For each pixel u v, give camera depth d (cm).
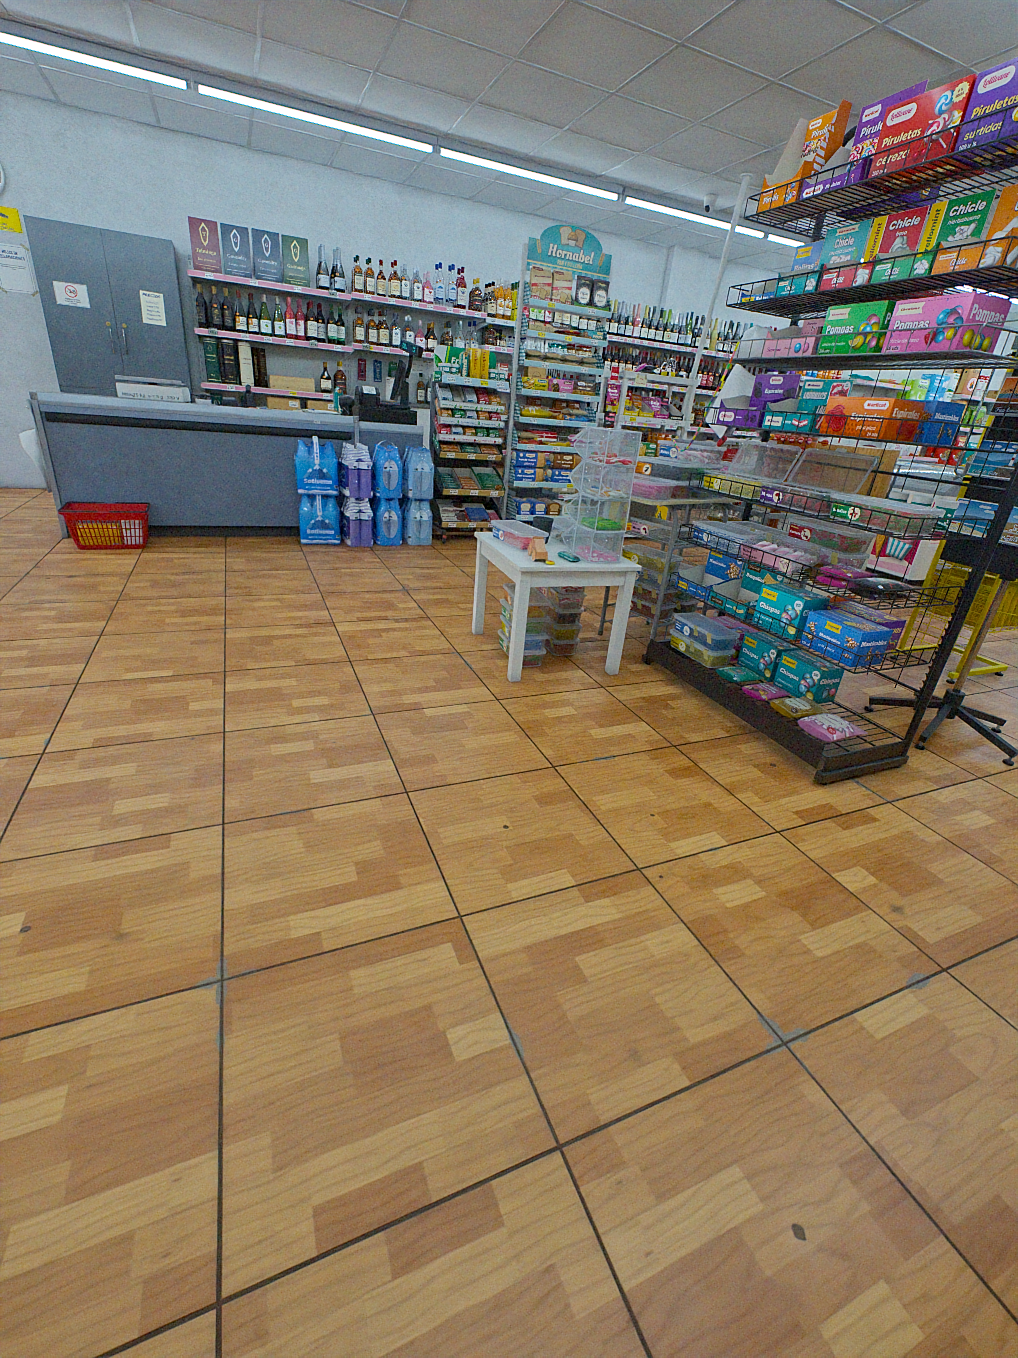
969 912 137.3
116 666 212.5
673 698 228.6
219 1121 85.8
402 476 417.0
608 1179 83.3
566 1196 81.1
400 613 289.8
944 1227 81.6
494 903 127.3
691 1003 109.6
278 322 478.1
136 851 132.0
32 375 460.7
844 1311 72.9
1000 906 140.0
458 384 419.6
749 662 233.5
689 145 383.0
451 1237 76.0
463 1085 93.0
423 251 528.3
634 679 241.9
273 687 208.3
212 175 453.5
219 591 296.1
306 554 375.0
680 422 481.9
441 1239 75.8
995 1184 86.9
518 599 215.2
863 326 160.3
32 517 400.5
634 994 110.3
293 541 402.8
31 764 157.0
